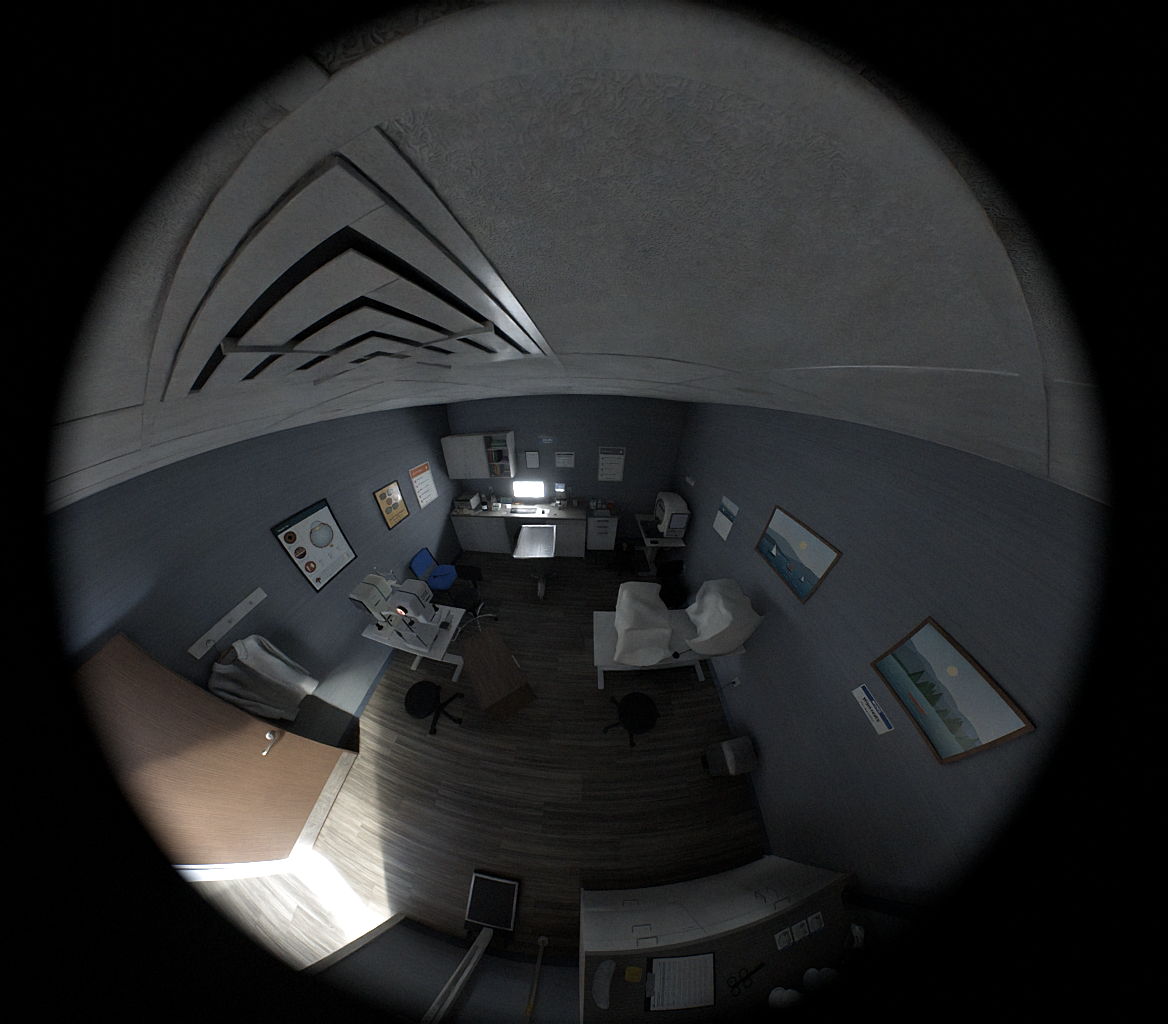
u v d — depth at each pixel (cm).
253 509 68.4
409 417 225.0
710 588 152.4
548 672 203.6
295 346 12.5
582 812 91.2
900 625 41.2
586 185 5.7
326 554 127.2
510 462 318.2
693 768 113.0
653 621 128.3
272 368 13.6
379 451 186.1
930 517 34.5
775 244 6.8
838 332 13.3
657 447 327.0
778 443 129.4
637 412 301.1
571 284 17.6
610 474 353.5
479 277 14.3
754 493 160.4
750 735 111.0
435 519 298.6
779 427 126.4
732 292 14.6
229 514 52.6
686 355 43.9
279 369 14.9
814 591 94.9
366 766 87.6
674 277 14.5
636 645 129.1
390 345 23.0
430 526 286.5
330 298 8.9
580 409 303.0
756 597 148.7
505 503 371.5
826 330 14.2
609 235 10.0
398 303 14.0
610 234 9.8
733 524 190.4
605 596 302.6
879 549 57.7
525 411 306.1
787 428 118.7
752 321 19.4
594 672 204.6
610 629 175.6
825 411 71.0
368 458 172.4
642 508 385.2
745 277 11.6
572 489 371.4
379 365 30.8
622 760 127.0
